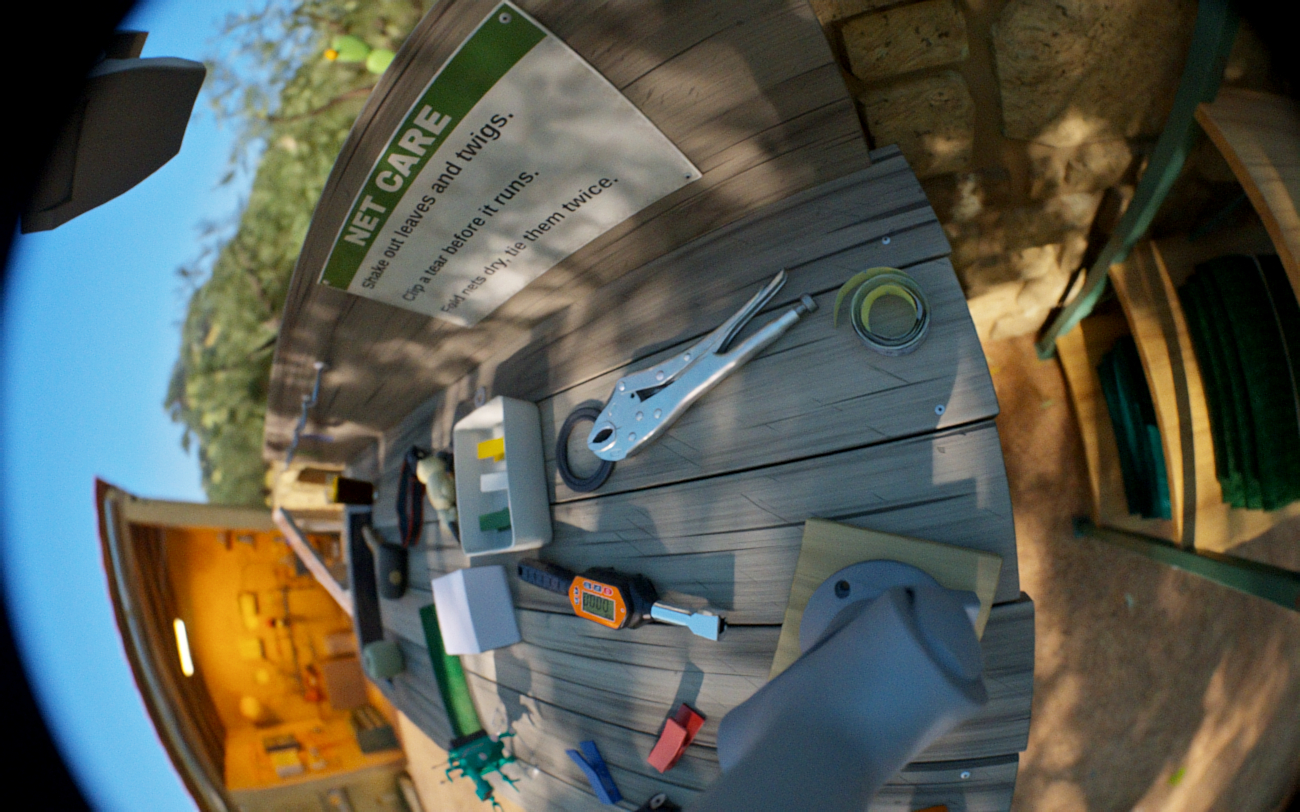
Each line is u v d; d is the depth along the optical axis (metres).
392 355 0.477
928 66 0.208
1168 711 0.426
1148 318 0.340
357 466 0.964
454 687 0.553
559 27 0.144
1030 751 0.661
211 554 2.607
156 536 1.900
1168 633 0.500
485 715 0.498
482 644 0.405
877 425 0.267
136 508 1.248
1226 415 0.227
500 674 0.477
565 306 0.456
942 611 0.132
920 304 0.237
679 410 0.337
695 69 0.188
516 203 0.277
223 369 5.620
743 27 0.158
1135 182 0.263
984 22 0.159
